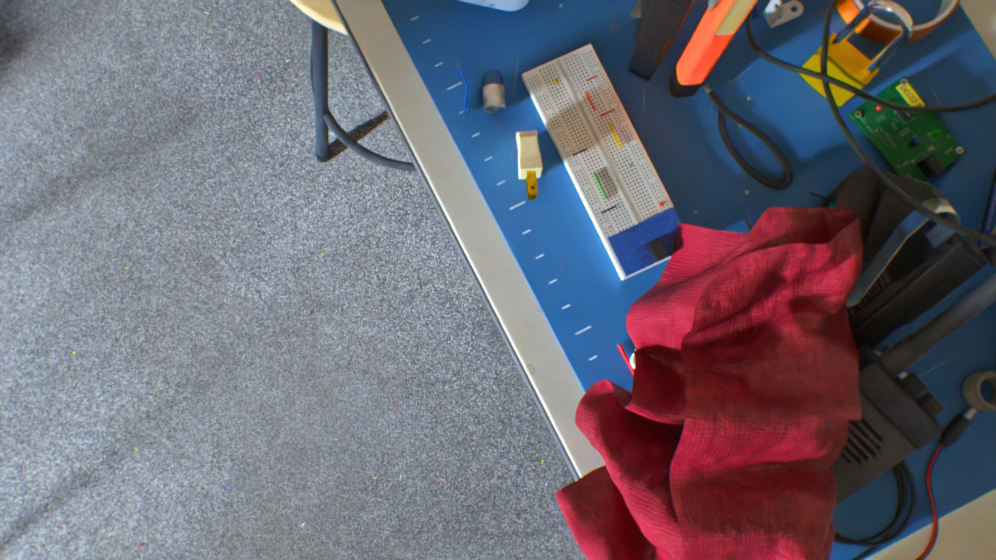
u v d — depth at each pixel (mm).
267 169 1527
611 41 612
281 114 1544
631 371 572
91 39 1565
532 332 580
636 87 606
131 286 1493
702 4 616
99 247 1504
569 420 571
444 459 1448
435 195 597
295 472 1444
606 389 556
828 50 565
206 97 1548
